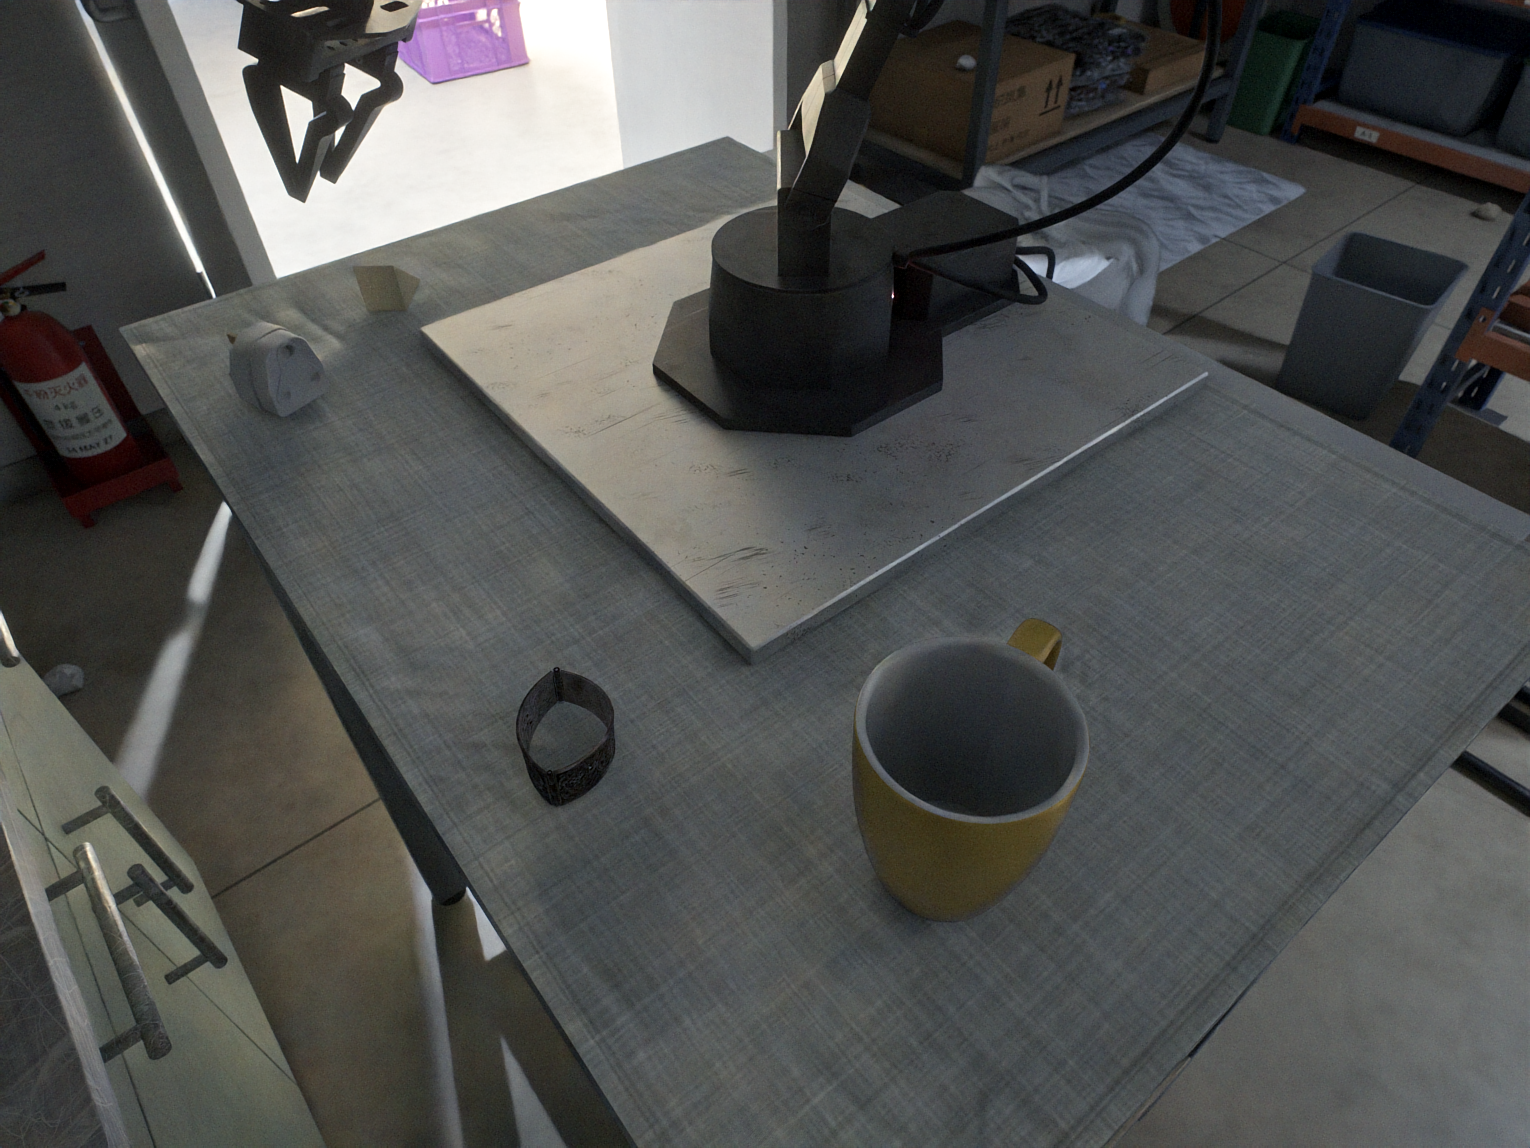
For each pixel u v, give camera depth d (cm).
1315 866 45.1
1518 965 134.2
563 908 43.9
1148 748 49.6
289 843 148.4
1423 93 300.4
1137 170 56.4
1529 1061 125.6
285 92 365.6
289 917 140.2
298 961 135.7
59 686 166.3
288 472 65.5
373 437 68.1
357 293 81.8
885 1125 37.7
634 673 53.3
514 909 43.9
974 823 34.7
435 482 64.6
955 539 60.0
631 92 239.1
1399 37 298.0
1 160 173.0
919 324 73.4
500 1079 124.9
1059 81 266.3
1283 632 55.0
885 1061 39.3
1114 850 45.7
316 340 76.8
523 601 57.1
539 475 65.1
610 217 91.2
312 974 134.4
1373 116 311.7
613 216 91.4
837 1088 38.6
